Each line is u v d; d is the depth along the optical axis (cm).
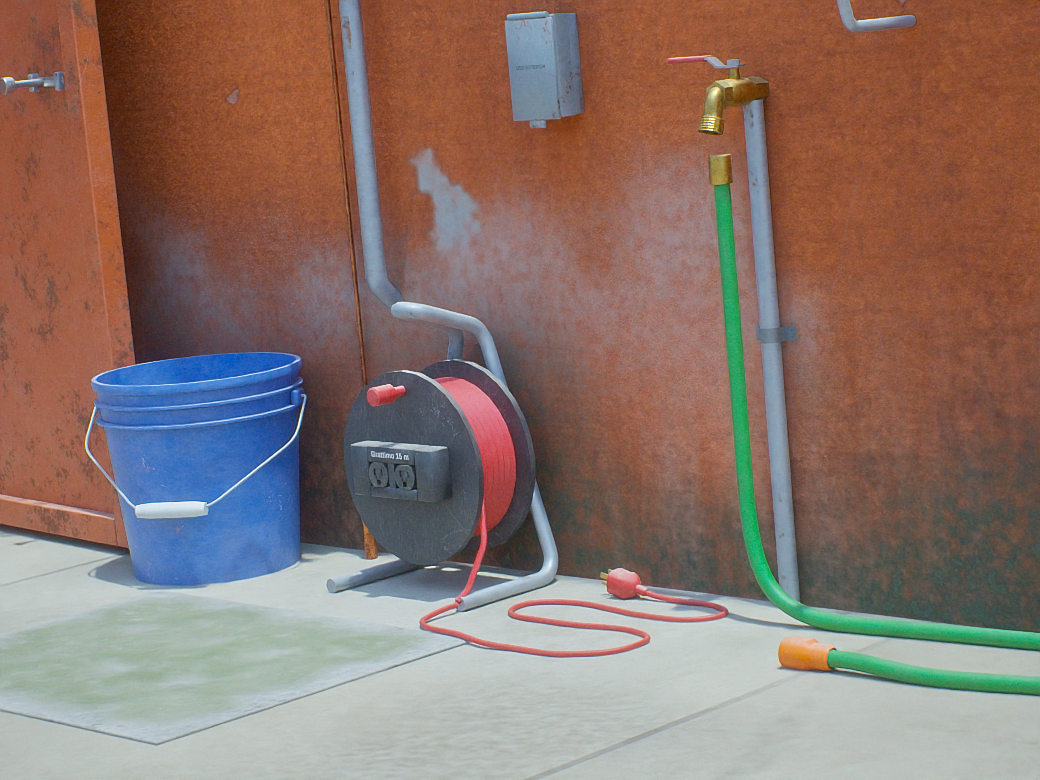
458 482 295.7
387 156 316.0
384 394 296.7
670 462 291.7
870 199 266.1
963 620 266.7
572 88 290.1
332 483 333.5
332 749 242.1
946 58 256.7
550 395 303.3
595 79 289.9
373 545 325.2
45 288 348.8
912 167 261.7
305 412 335.1
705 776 223.6
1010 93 252.1
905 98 260.9
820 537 278.3
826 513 277.1
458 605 292.2
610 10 286.6
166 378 337.1
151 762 243.1
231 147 336.5
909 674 245.8
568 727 242.4
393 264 318.5
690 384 287.7
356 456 303.3
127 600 312.5
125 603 310.9
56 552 348.1
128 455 318.7
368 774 233.0
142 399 314.8
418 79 309.9
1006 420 258.8
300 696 261.2
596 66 289.5
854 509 274.4
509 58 292.3
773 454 277.7
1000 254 256.1
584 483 301.7
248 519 318.9
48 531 355.4
